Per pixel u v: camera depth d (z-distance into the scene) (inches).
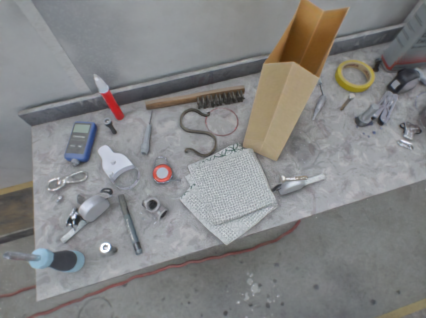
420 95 27.34
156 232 21.66
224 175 22.78
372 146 24.94
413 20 24.38
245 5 21.79
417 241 55.76
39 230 21.68
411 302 51.16
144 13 19.86
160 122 25.88
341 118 26.17
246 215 21.79
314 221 57.33
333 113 26.40
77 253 19.92
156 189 23.13
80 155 23.33
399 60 26.95
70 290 19.92
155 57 23.88
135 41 21.79
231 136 25.29
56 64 21.55
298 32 18.87
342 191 23.14
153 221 22.02
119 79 24.96
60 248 21.12
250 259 54.16
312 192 23.09
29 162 32.76
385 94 26.63
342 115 26.31
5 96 22.89
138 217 22.14
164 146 24.83
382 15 27.68
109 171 22.93
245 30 24.13
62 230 21.69
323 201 22.77
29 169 34.15
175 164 24.10
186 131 25.43
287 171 23.87
